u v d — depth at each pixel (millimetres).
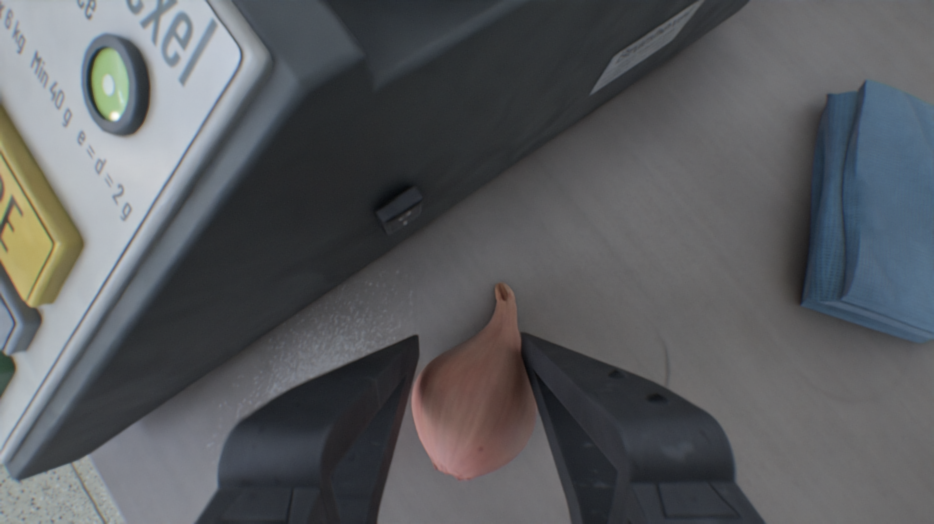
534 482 155
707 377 169
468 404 118
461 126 99
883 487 165
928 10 221
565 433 105
